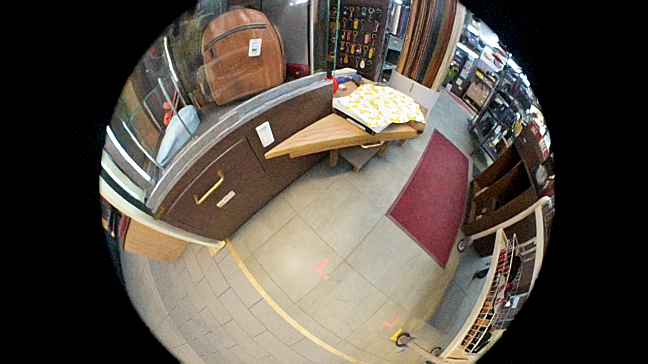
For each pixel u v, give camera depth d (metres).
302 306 0.502
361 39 0.559
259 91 0.357
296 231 0.676
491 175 0.606
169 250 0.413
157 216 0.186
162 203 0.196
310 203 0.746
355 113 0.457
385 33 0.429
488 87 1.280
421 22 0.226
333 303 0.516
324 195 0.770
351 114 0.472
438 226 0.690
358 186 0.803
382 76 1.461
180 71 0.223
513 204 0.237
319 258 0.620
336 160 0.820
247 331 0.380
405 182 0.830
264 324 0.426
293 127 0.473
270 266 0.586
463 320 0.312
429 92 0.621
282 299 0.511
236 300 0.470
